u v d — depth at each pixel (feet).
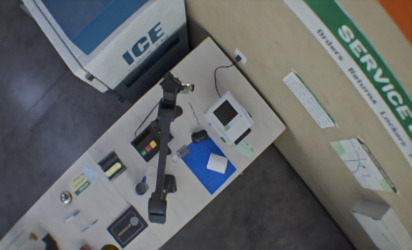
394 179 4.136
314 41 3.695
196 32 8.211
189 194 6.949
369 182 5.052
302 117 5.932
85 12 4.749
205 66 7.148
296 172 9.662
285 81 5.416
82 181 6.964
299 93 5.241
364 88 3.382
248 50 5.929
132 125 7.057
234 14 5.240
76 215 6.911
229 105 6.587
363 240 7.960
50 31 5.724
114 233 6.839
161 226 6.898
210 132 7.044
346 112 4.210
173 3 6.230
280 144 9.006
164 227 6.896
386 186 4.518
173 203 6.935
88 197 6.942
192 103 7.090
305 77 4.628
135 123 7.060
